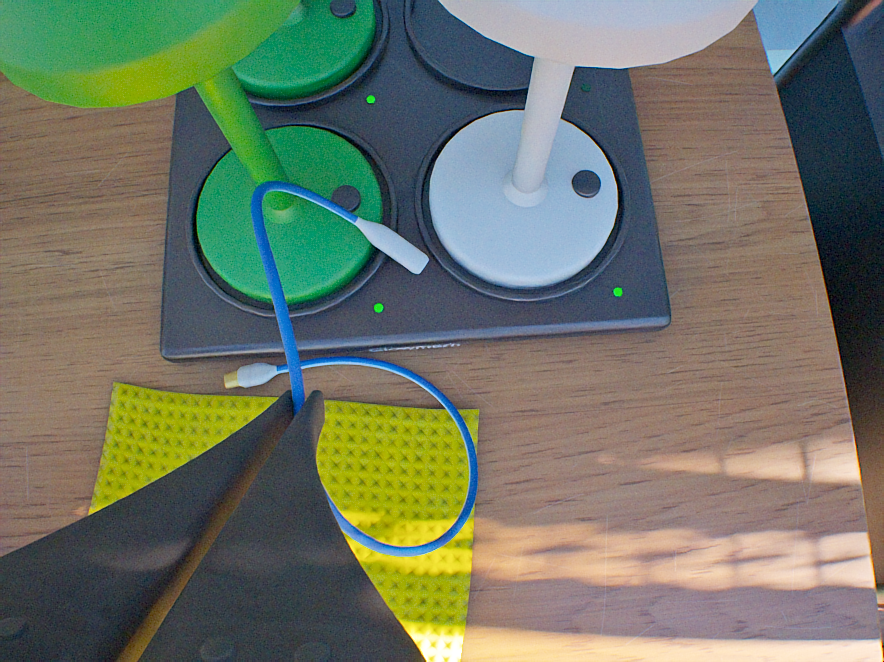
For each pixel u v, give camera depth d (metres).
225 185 0.287
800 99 0.465
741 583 0.266
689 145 0.318
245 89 0.313
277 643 0.080
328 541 0.106
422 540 0.270
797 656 0.257
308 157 0.289
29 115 0.331
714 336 0.294
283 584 0.093
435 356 0.294
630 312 0.283
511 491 0.278
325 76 0.303
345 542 0.109
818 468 0.278
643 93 0.326
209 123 0.310
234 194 0.285
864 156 0.399
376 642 0.081
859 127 0.401
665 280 0.288
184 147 0.307
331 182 0.285
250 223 0.280
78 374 0.294
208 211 0.284
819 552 0.268
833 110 0.427
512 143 0.288
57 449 0.285
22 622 0.079
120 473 0.278
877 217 0.392
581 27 0.120
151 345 0.297
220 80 0.187
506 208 0.279
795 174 0.314
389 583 0.266
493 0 0.122
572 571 0.269
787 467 0.278
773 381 0.288
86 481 0.282
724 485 0.277
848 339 0.429
